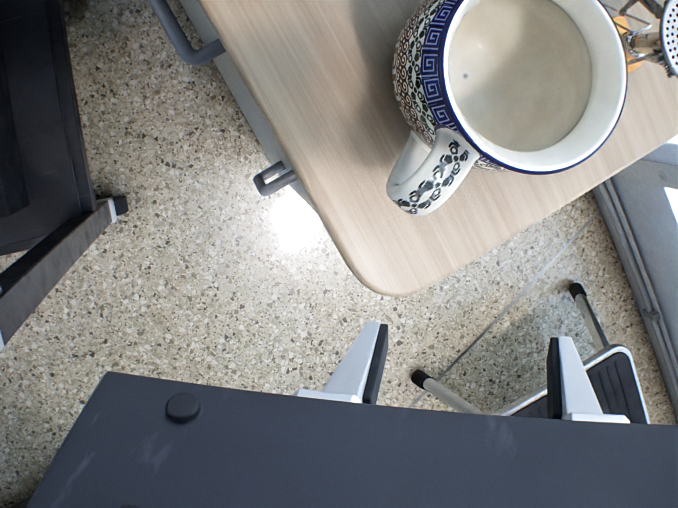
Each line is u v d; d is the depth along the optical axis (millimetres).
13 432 1116
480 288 1212
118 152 1050
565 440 107
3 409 1104
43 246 653
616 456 104
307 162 351
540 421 111
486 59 350
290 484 103
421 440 110
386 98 351
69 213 847
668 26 276
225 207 1101
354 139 353
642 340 1305
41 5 780
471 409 1087
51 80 805
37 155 823
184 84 1045
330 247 1147
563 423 111
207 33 699
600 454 104
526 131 344
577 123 292
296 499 101
